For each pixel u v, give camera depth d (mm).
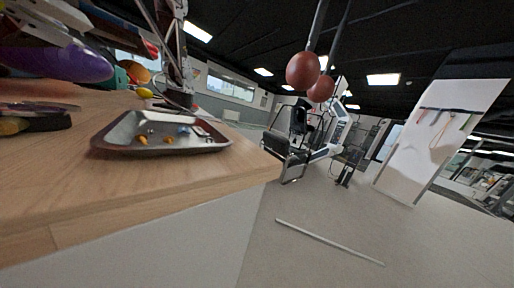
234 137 320
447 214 2181
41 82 359
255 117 7139
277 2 1799
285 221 1111
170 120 296
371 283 806
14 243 65
